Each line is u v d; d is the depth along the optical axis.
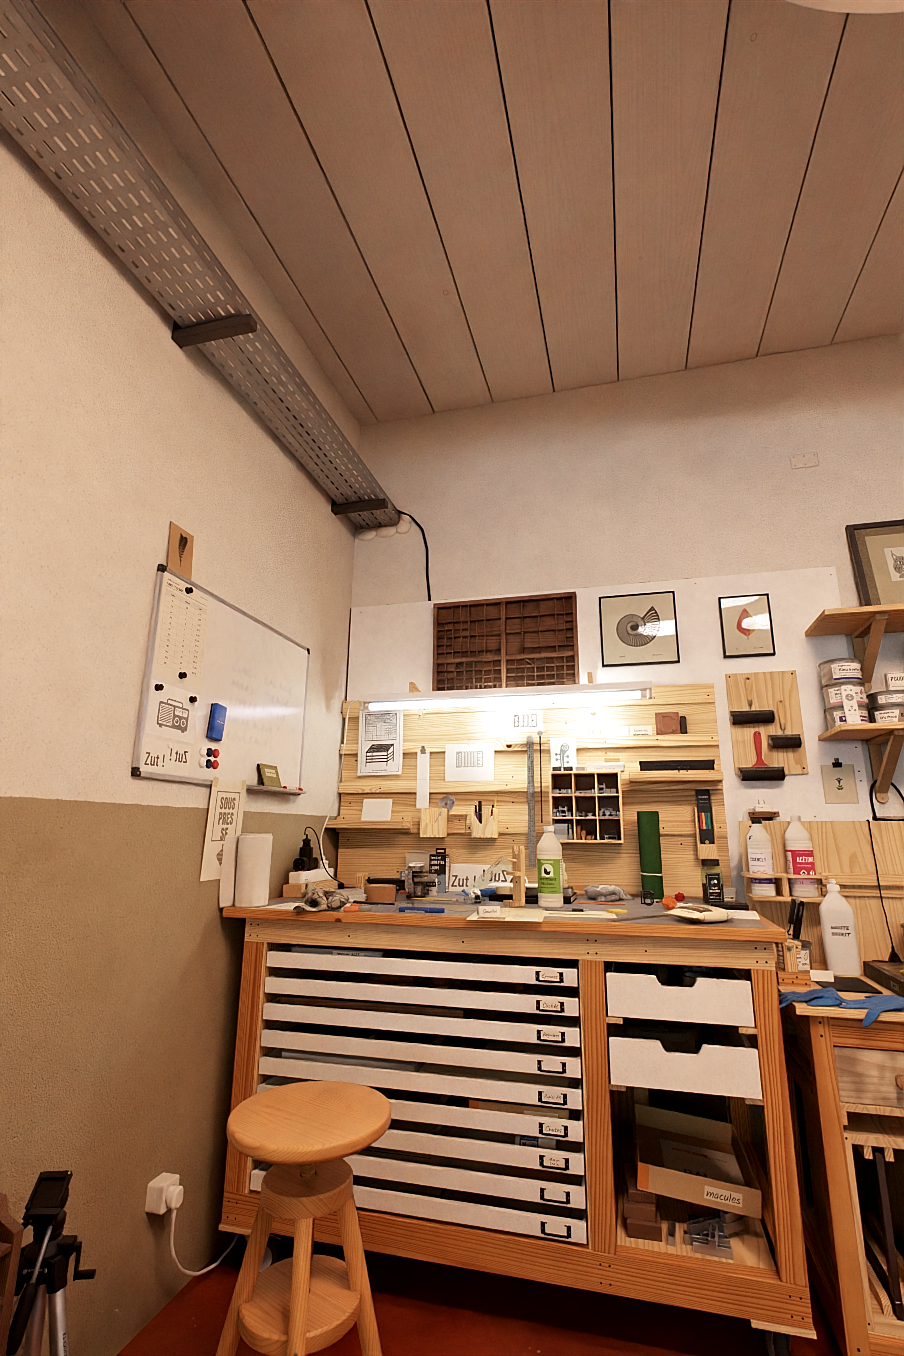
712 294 2.558
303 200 2.167
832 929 1.966
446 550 3.066
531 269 2.435
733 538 2.732
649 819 2.390
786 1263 1.465
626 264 2.421
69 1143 1.437
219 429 2.142
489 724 2.766
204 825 1.954
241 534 2.235
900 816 2.337
